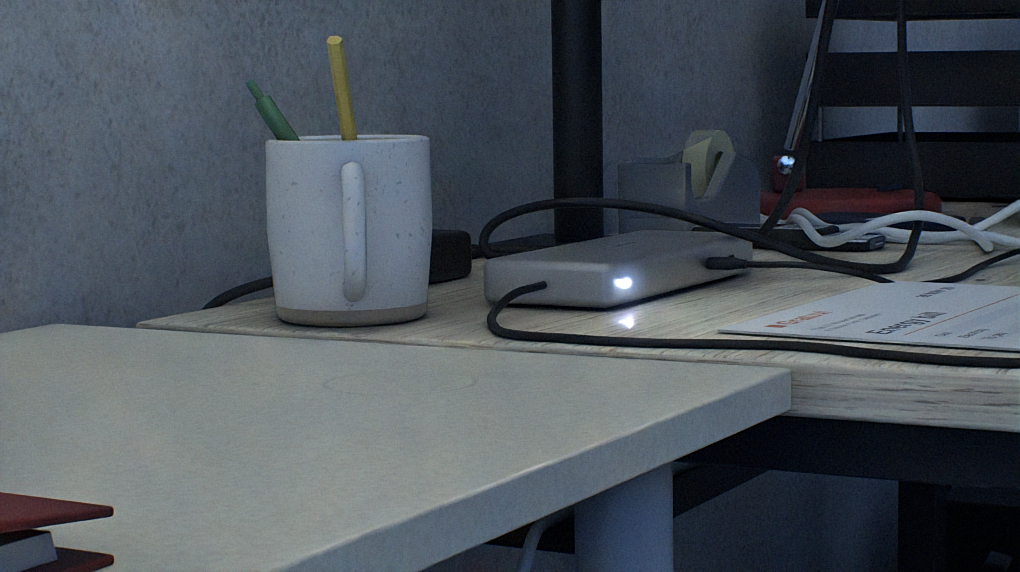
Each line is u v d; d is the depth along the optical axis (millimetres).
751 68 1881
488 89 1445
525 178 1500
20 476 643
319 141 986
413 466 650
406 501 598
